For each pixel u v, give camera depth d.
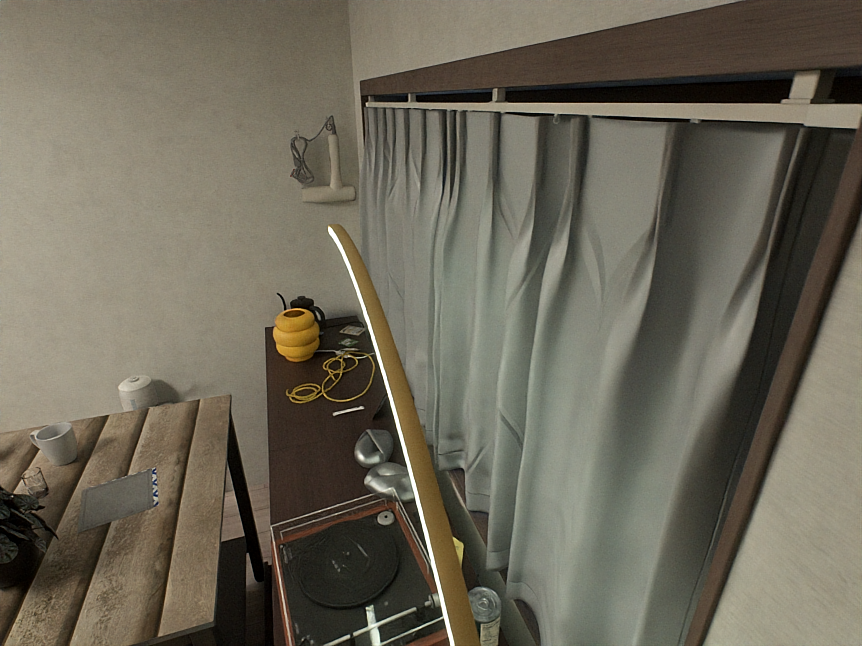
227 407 1.622
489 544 0.993
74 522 1.181
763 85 0.529
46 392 2.019
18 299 1.854
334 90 1.908
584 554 0.655
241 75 1.792
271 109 1.866
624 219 0.554
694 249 0.496
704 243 0.489
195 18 1.684
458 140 0.944
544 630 0.857
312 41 1.819
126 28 1.637
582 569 0.668
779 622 0.421
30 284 1.847
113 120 1.726
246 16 1.727
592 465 0.601
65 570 1.060
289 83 1.850
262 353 2.248
